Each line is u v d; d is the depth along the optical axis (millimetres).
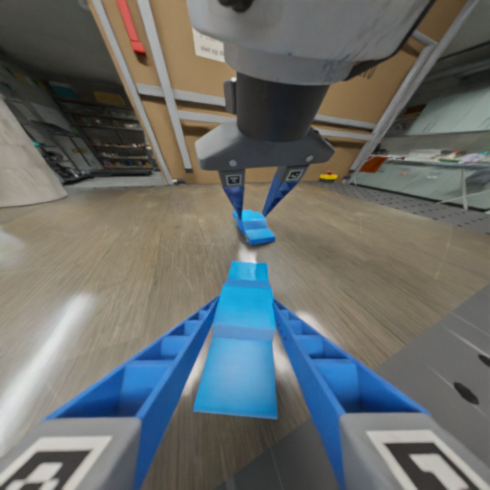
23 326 124
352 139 922
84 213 330
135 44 410
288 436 82
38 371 100
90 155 4342
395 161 3133
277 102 66
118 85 3866
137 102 491
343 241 270
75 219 302
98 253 211
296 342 60
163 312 139
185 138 638
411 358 117
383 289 175
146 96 508
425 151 2763
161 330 126
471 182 2349
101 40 2247
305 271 197
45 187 370
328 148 107
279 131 79
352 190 694
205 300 152
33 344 113
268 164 110
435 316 148
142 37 419
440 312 152
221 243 247
